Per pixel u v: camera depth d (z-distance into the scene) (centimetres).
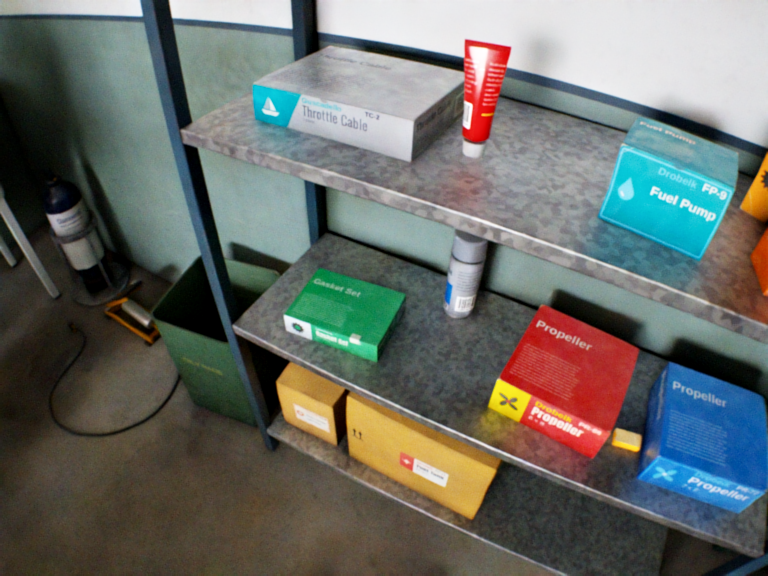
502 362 92.6
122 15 108.0
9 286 183.2
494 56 52.9
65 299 179.1
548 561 103.3
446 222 54.5
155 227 166.5
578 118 74.6
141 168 147.4
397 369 91.0
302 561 115.1
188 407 147.3
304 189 116.8
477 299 104.8
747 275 46.9
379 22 80.5
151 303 179.3
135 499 123.6
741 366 85.9
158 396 149.5
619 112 70.5
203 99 113.8
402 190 55.5
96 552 111.0
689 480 68.6
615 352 83.3
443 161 60.7
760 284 45.6
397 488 117.4
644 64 63.9
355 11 81.1
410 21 77.7
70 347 161.7
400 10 77.2
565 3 64.1
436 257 110.0
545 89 74.4
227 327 99.3
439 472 102.9
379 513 125.7
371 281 107.9
